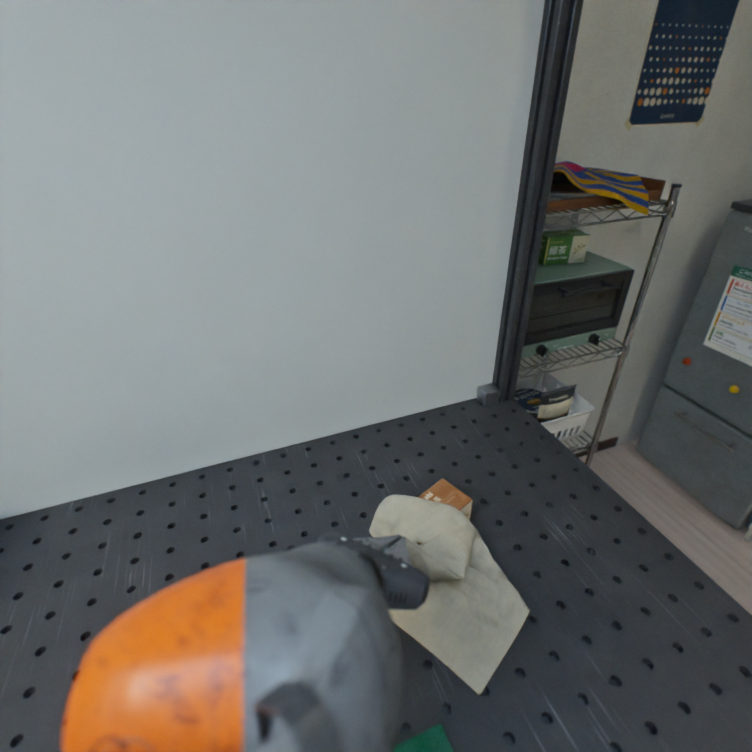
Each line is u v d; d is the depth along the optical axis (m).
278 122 0.600
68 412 0.694
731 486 1.610
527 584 0.629
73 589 0.633
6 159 0.518
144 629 0.219
